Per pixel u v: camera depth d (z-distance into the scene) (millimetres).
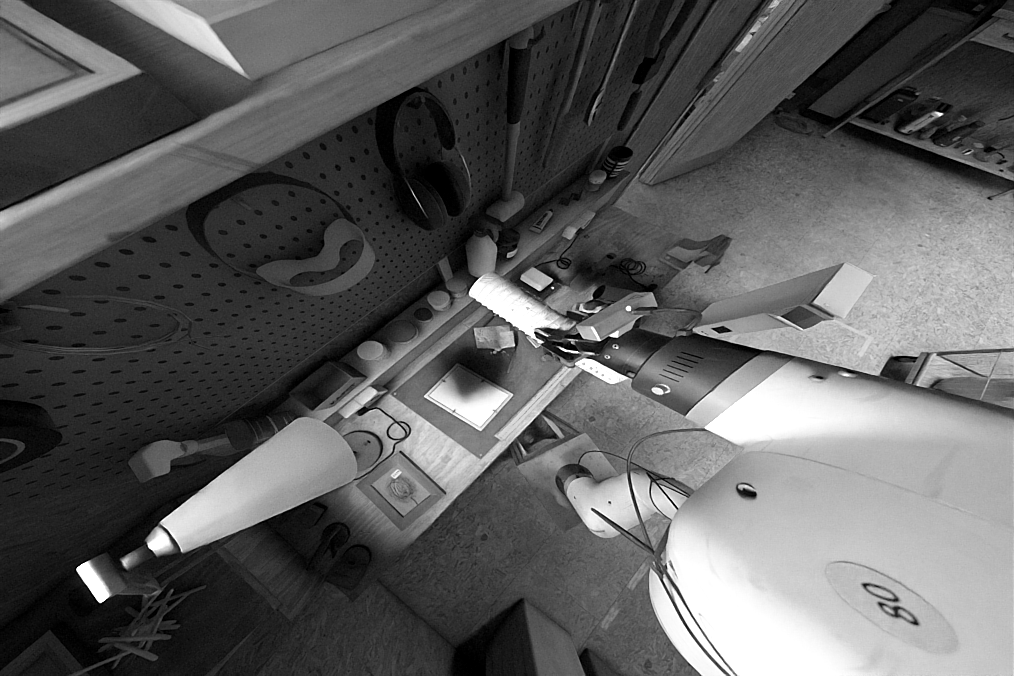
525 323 357
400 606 1277
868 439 109
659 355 193
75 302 203
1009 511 77
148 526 587
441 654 1188
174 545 182
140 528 585
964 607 65
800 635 69
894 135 2219
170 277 236
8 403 202
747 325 1400
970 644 60
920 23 1841
